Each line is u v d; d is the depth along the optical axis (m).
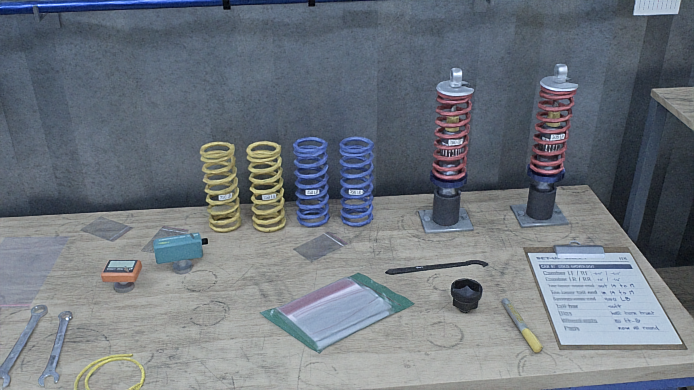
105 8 1.377
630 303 1.337
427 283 1.407
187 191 1.704
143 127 1.609
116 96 1.550
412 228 1.581
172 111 1.597
